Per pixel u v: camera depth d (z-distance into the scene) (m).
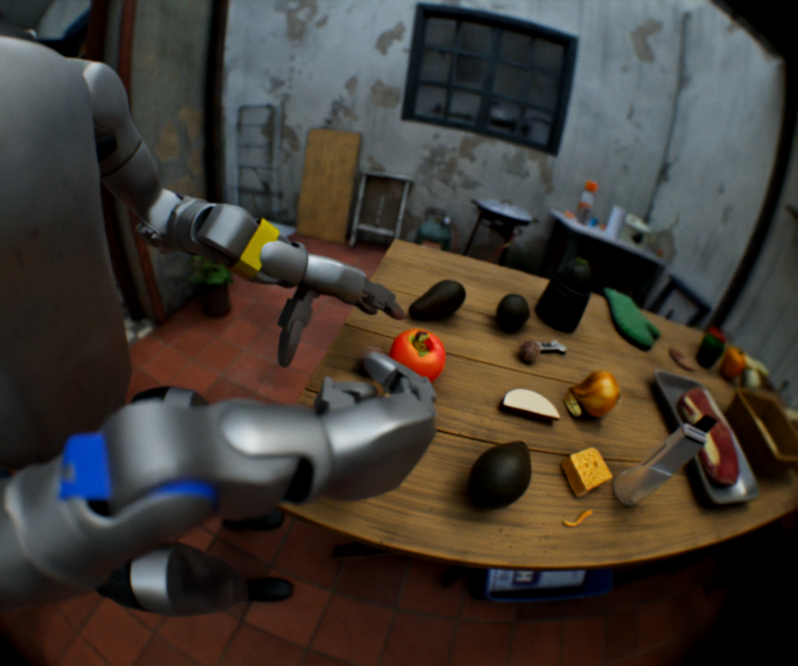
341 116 2.293
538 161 1.936
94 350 0.146
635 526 0.159
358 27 1.850
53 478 0.056
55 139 0.090
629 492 0.186
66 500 0.052
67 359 0.115
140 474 0.068
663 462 0.161
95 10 0.545
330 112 2.302
